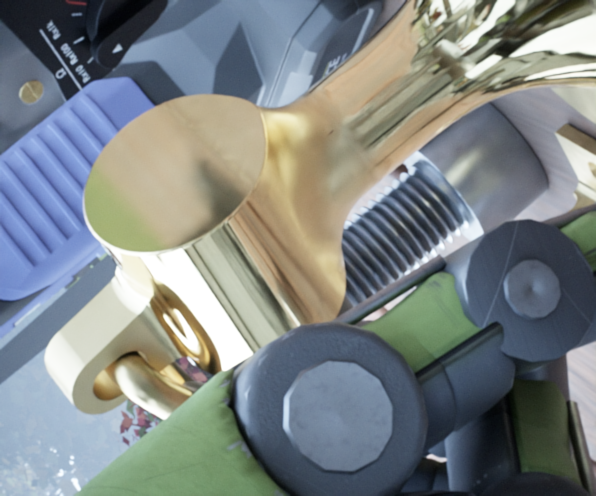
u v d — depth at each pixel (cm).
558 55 29.9
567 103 35.4
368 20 41.5
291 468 19.6
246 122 28.8
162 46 43.3
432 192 40.0
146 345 29.9
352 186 29.8
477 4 29.6
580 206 36.6
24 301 43.8
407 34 29.9
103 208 28.9
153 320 29.6
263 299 29.1
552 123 37.2
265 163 28.2
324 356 20.1
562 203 40.8
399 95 29.7
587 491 21.6
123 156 29.4
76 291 1773.5
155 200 28.5
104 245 28.5
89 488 19.6
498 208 40.0
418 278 21.8
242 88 43.1
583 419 55.6
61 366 29.7
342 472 19.8
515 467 20.9
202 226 27.8
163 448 19.6
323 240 30.1
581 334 21.4
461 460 21.8
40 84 53.3
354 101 29.6
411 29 30.0
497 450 21.2
